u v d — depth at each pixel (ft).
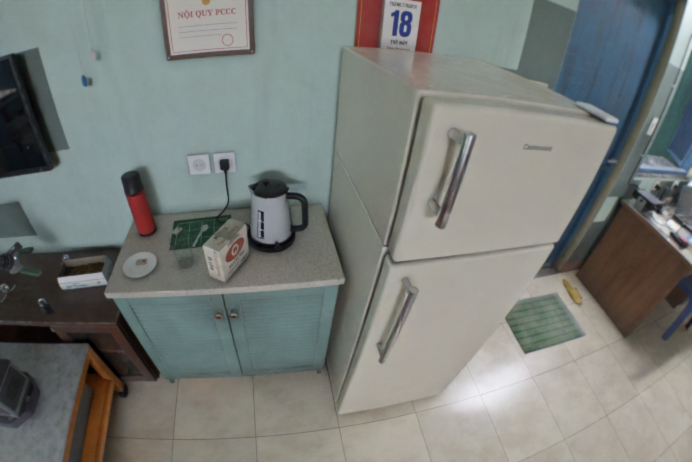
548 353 5.042
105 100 3.166
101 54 2.838
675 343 4.550
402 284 2.406
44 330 4.513
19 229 4.083
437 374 3.883
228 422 4.413
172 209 4.240
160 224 4.063
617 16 3.025
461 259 2.323
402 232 2.062
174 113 3.403
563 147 1.721
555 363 4.849
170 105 3.336
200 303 3.450
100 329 3.611
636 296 4.771
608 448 3.349
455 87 1.771
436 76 1.996
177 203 4.189
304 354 4.477
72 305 3.649
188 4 2.652
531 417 4.129
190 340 3.922
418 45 3.149
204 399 4.693
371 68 2.293
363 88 2.531
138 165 3.751
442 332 3.062
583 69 3.646
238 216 4.201
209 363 4.369
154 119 3.411
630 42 3.278
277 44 3.062
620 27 3.135
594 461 3.263
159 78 3.122
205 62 3.090
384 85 2.095
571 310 5.792
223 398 4.725
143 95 3.211
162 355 4.135
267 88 3.362
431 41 3.122
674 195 5.546
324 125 3.724
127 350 3.972
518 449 3.757
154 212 4.233
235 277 3.364
